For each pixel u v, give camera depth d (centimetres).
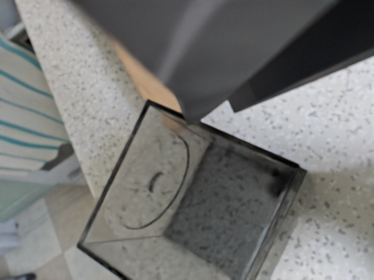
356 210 18.1
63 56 26.9
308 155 19.4
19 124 69.6
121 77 24.6
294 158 19.6
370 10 5.3
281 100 20.4
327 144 19.1
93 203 132.9
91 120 24.9
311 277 18.2
